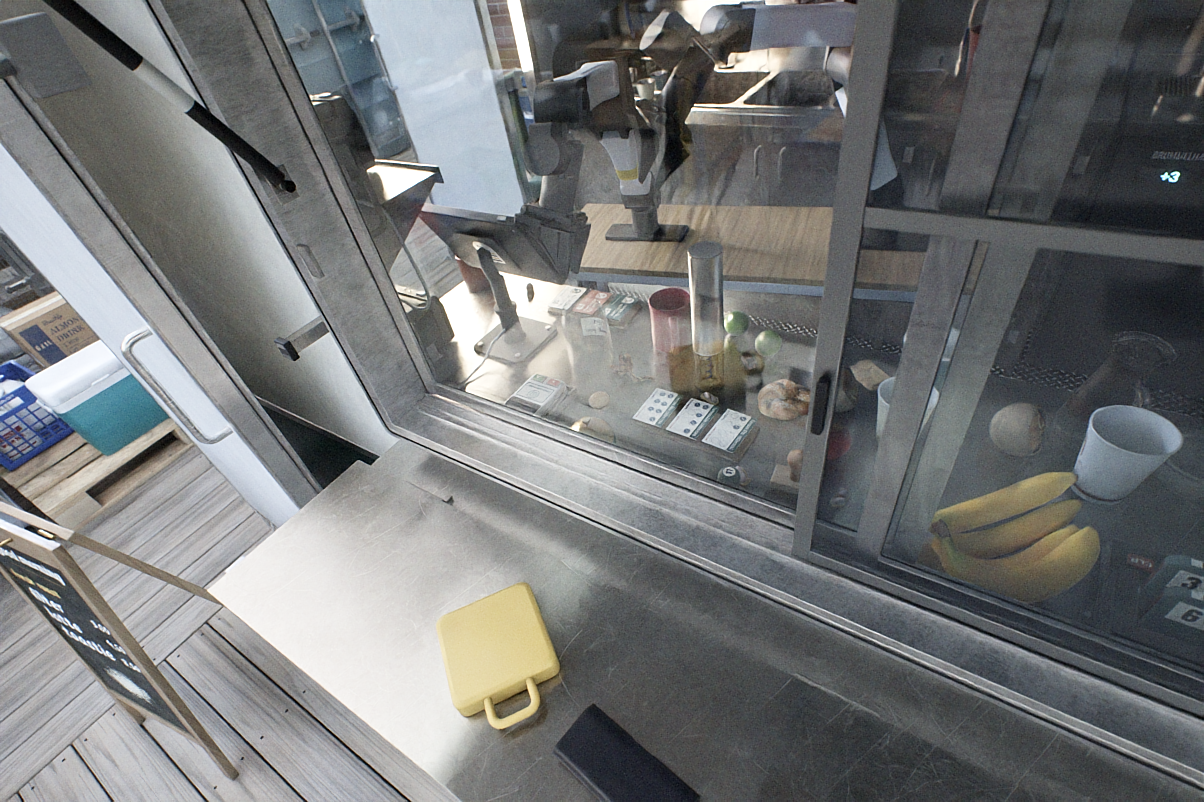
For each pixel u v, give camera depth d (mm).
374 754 1589
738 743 604
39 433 2557
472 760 631
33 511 2537
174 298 877
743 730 612
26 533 1176
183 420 1011
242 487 1701
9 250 3139
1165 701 514
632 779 573
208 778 1610
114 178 1050
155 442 2763
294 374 1208
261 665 1834
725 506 739
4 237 3112
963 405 440
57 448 2595
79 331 2664
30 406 2633
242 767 1617
